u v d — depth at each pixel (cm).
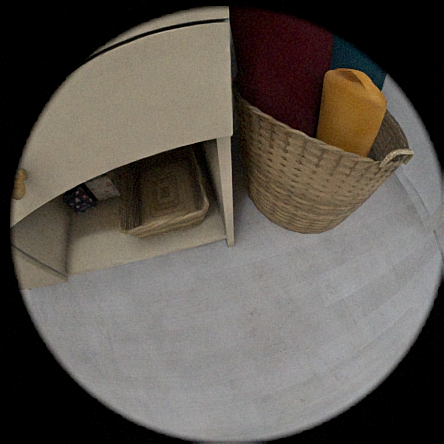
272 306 49.4
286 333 45.8
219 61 12.7
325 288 50.5
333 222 50.0
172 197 54.1
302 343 44.1
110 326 46.5
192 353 44.1
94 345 42.9
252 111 30.8
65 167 16.3
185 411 34.9
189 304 50.3
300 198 42.0
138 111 15.0
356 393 32.6
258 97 30.2
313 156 29.7
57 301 48.4
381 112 19.1
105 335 45.0
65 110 10.8
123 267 55.1
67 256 47.4
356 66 25.6
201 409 35.5
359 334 42.8
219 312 49.3
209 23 8.9
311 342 43.9
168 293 51.7
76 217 53.7
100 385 35.9
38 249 33.6
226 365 42.5
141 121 16.1
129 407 33.3
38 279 37.8
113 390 35.8
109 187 51.9
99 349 42.5
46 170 14.9
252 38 18.8
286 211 49.8
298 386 37.9
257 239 58.1
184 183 56.1
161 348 44.5
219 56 12.2
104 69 9.6
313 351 42.6
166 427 30.8
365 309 46.1
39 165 13.7
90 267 46.0
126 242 49.2
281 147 32.7
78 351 40.8
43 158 13.4
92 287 51.9
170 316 48.8
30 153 11.6
